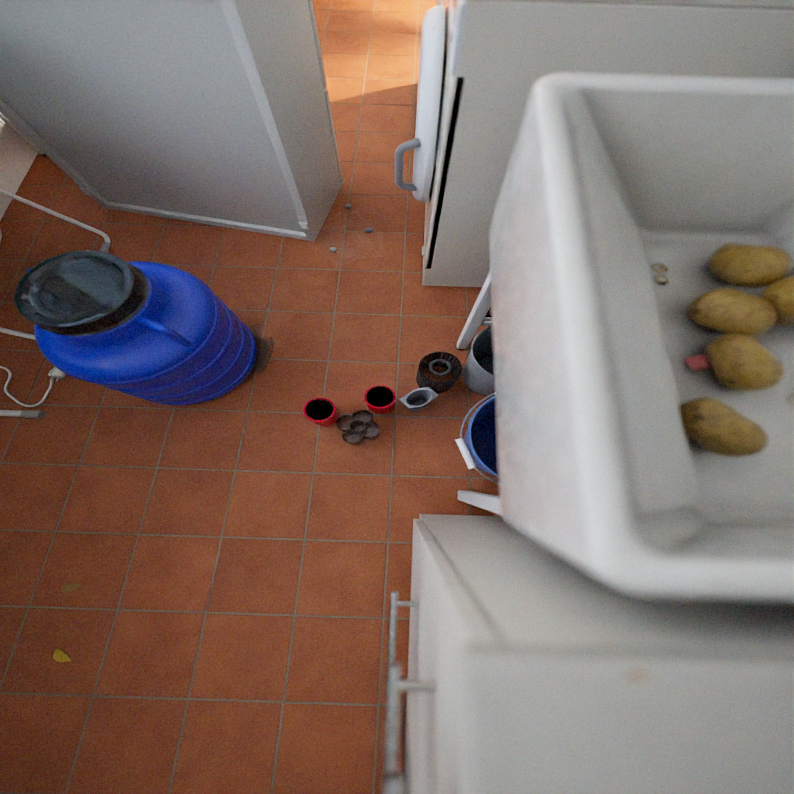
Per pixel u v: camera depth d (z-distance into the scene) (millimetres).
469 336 1099
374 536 1016
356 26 1856
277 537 1012
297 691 891
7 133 1400
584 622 267
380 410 1070
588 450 264
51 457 1082
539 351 357
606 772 171
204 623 940
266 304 1275
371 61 1757
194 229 1387
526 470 381
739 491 490
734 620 281
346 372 1188
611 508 250
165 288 860
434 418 1137
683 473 419
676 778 171
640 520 280
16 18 799
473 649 195
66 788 825
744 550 275
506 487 456
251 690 891
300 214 1236
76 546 999
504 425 478
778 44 558
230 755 848
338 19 1875
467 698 181
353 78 1713
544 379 340
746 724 178
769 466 503
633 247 513
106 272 763
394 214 1424
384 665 912
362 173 1499
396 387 1173
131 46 811
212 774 835
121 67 863
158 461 1082
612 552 240
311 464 1083
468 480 1072
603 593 339
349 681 899
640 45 565
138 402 1144
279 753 850
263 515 1032
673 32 548
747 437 448
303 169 1124
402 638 932
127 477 1064
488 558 474
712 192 550
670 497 346
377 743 859
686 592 233
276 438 1109
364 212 1426
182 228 1388
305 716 874
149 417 1128
